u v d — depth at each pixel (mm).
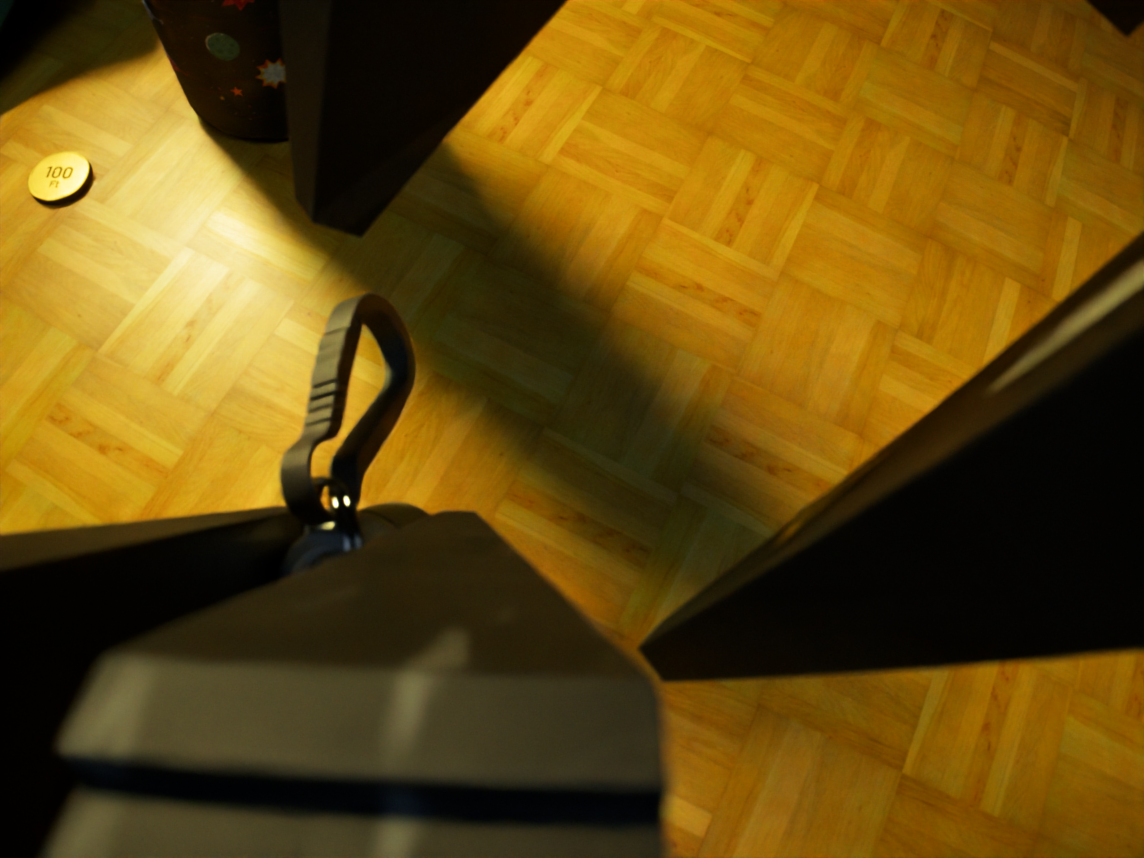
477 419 243
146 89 283
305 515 101
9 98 276
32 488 221
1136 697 226
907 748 215
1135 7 75
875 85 317
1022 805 211
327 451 234
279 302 252
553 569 227
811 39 324
